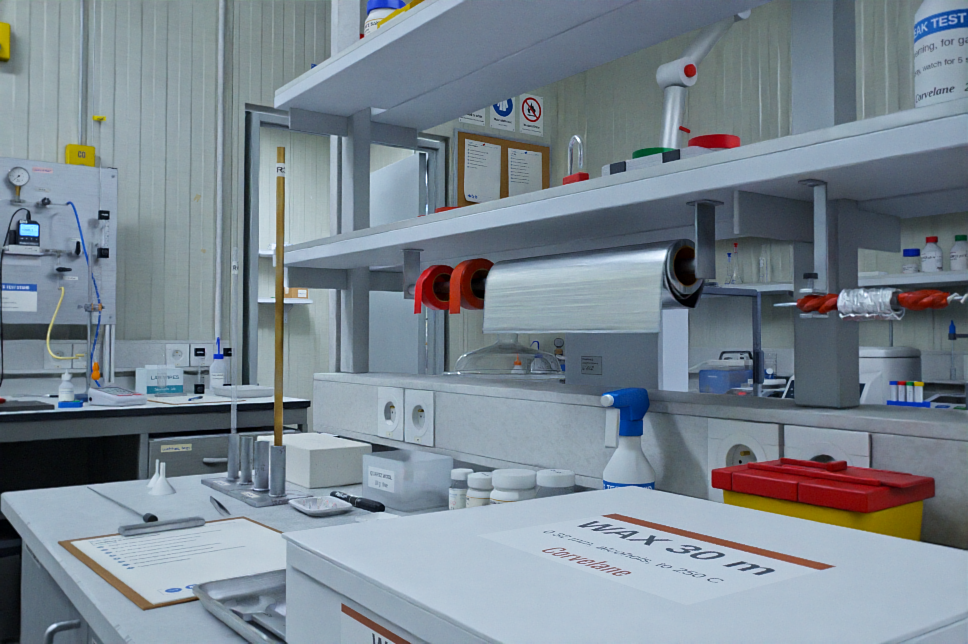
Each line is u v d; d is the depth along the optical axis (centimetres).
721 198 82.0
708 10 113.0
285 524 111.4
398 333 415.7
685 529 51.3
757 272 359.3
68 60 301.6
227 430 264.5
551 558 44.4
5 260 276.1
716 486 71.1
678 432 91.1
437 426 129.6
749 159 73.9
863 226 89.2
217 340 308.8
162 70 320.6
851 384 83.3
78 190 289.7
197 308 326.2
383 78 142.8
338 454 140.5
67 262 287.2
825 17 83.9
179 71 324.3
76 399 255.3
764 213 79.4
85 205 290.9
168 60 322.0
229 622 70.2
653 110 409.0
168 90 321.7
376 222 442.2
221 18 331.8
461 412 124.4
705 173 77.7
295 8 352.7
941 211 90.1
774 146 72.0
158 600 77.6
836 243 82.5
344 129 167.1
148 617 74.2
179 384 302.6
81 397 255.7
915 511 66.0
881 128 64.4
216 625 72.2
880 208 88.1
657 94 407.1
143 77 316.5
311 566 46.7
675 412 91.5
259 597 76.6
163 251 319.3
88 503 125.3
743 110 366.7
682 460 90.6
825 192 72.9
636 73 418.6
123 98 312.2
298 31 353.2
